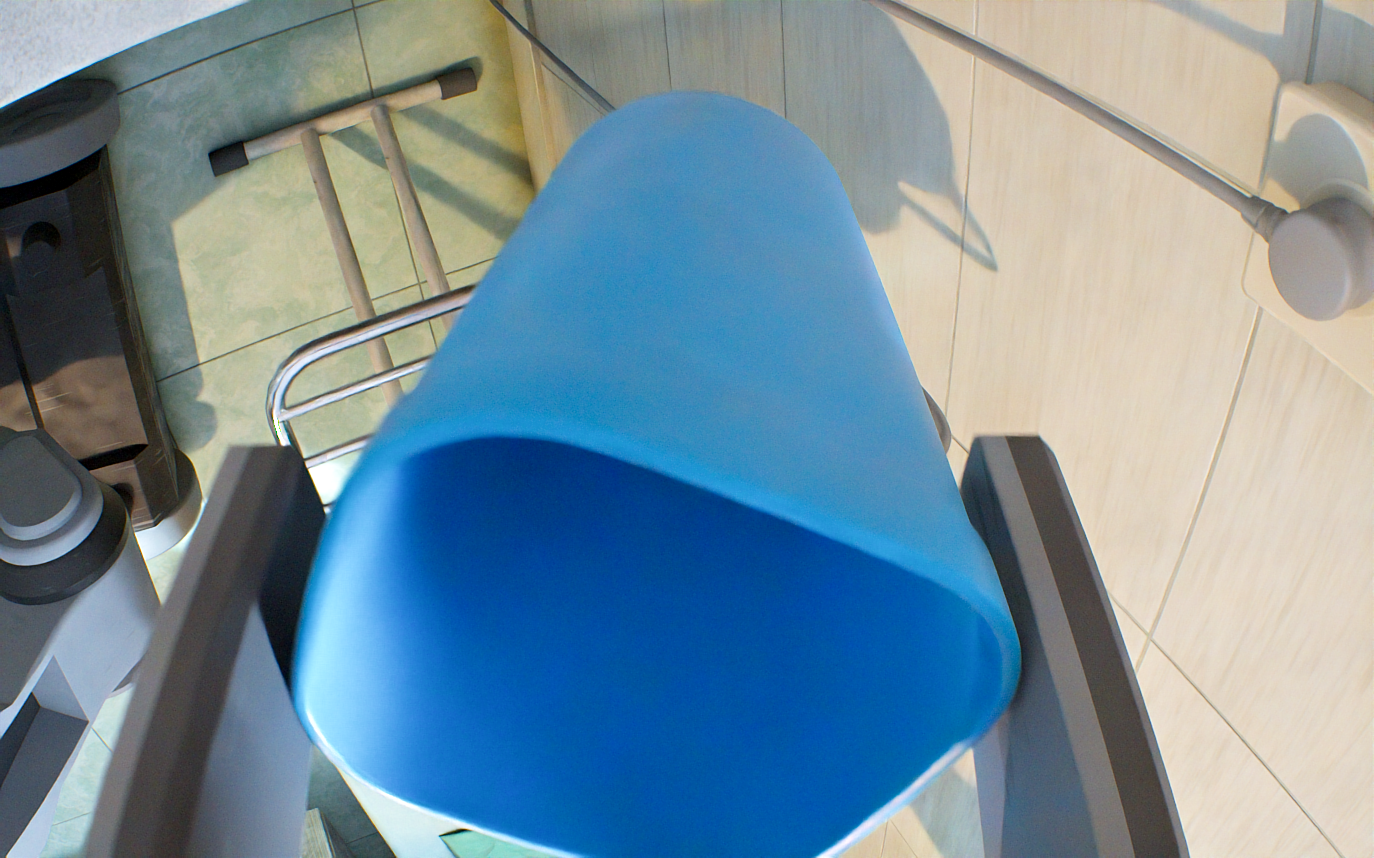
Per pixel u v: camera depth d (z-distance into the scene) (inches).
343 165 47.85
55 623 26.51
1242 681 17.30
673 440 3.03
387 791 4.40
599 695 5.24
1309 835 16.24
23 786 25.77
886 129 22.23
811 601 5.41
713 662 5.53
